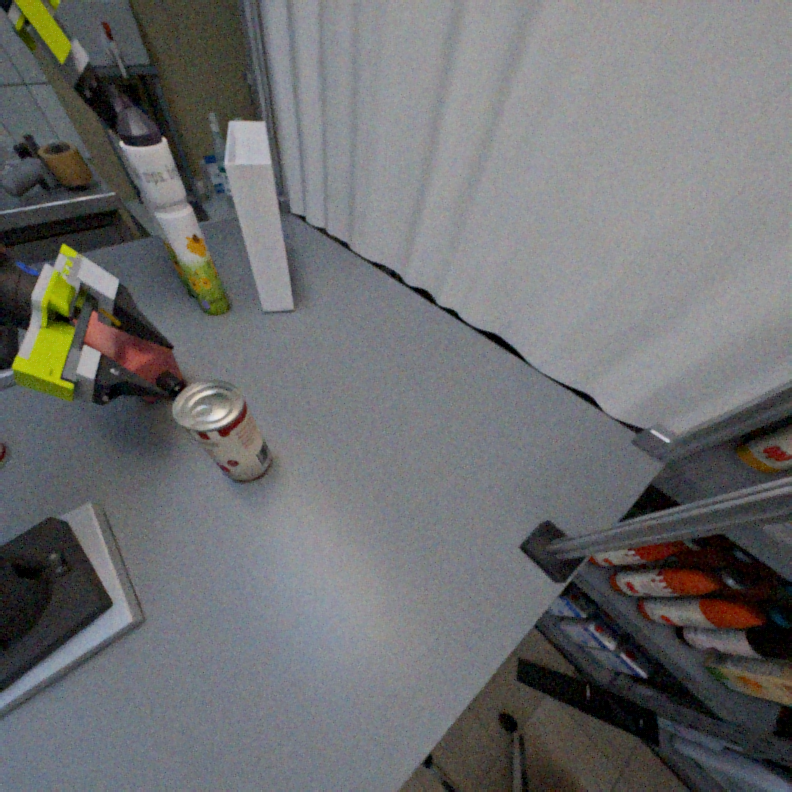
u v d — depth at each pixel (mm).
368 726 215
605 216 300
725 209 236
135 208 1021
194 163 1091
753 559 496
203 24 880
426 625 251
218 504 303
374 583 268
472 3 286
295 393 389
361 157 474
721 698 578
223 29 908
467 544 290
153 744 206
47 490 304
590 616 880
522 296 411
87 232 713
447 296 493
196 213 957
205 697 221
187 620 247
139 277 525
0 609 190
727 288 264
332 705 221
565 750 876
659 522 180
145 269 541
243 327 460
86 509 277
